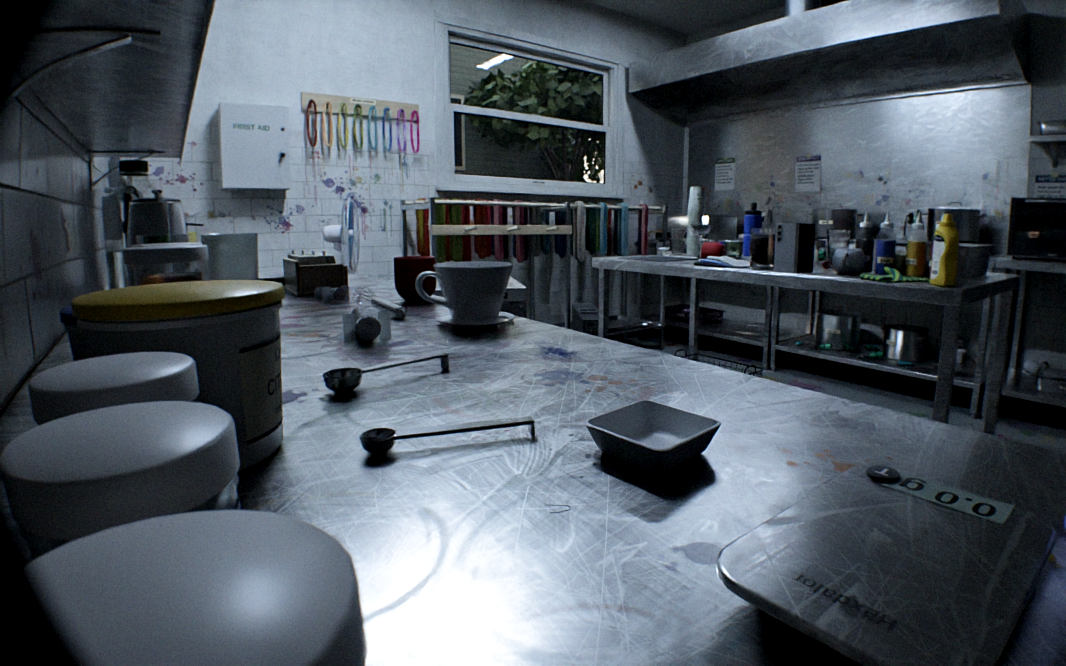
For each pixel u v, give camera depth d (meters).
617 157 4.707
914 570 0.203
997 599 0.181
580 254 3.991
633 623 0.207
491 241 3.752
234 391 0.313
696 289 2.908
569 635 0.200
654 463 0.327
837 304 4.206
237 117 2.778
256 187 2.888
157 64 0.529
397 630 0.199
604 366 0.589
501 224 3.728
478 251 3.646
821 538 0.229
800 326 4.470
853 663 0.181
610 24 4.501
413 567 0.240
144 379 0.208
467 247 3.762
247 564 0.095
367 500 0.299
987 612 0.174
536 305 4.362
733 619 0.208
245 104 2.794
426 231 3.560
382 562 0.242
